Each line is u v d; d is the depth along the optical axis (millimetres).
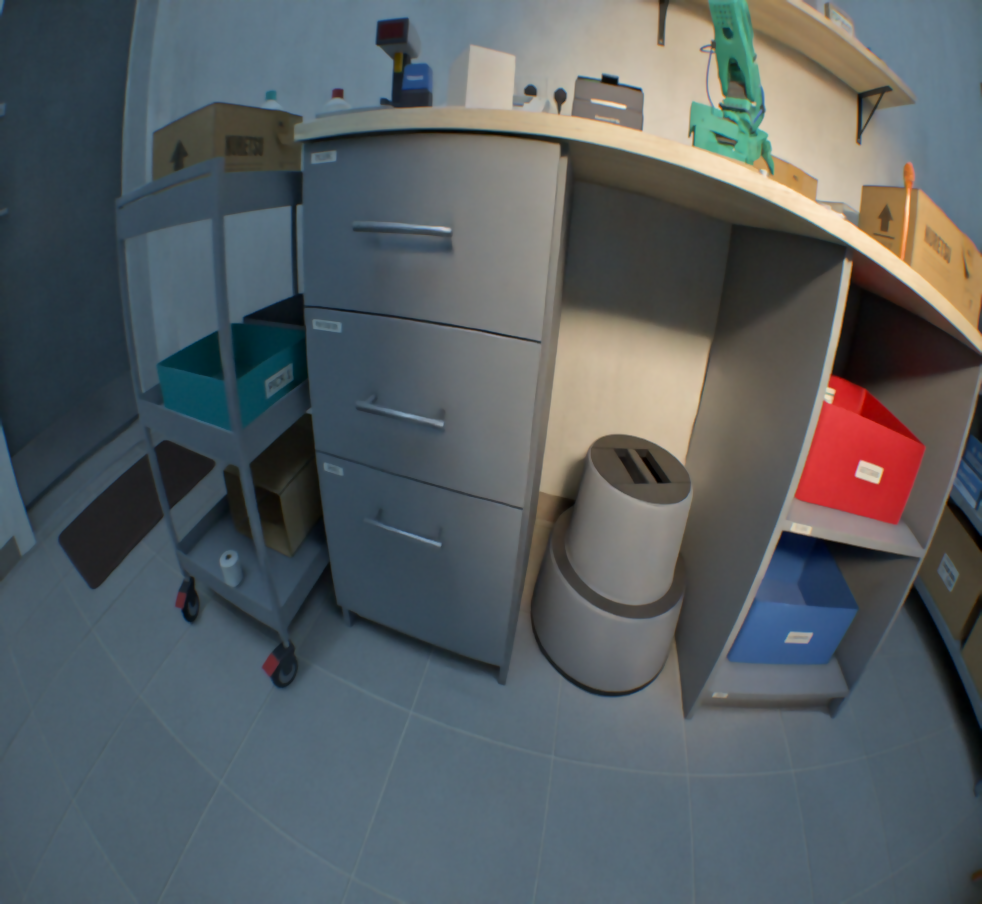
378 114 479
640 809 630
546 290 531
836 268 430
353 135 517
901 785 447
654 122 871
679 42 766
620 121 559
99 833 302
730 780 649
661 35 765
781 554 982
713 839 551
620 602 816
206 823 464
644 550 771
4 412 643
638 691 855
